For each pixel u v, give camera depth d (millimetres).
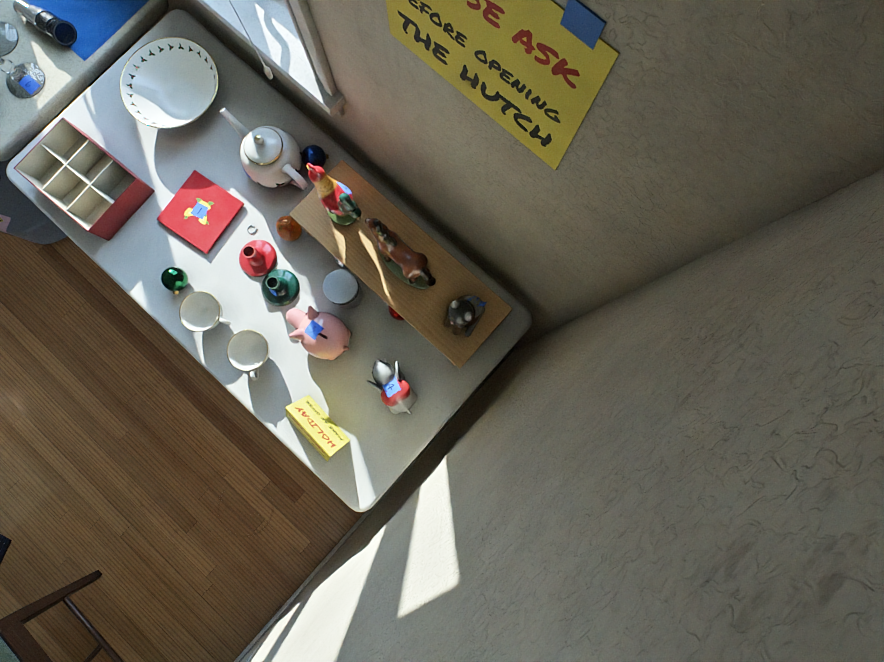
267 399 1121
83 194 1125
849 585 135
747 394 251
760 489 192
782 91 325
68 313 1899
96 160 1189
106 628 1749
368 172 1192
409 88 727
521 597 293
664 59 371
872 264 244
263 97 1219
